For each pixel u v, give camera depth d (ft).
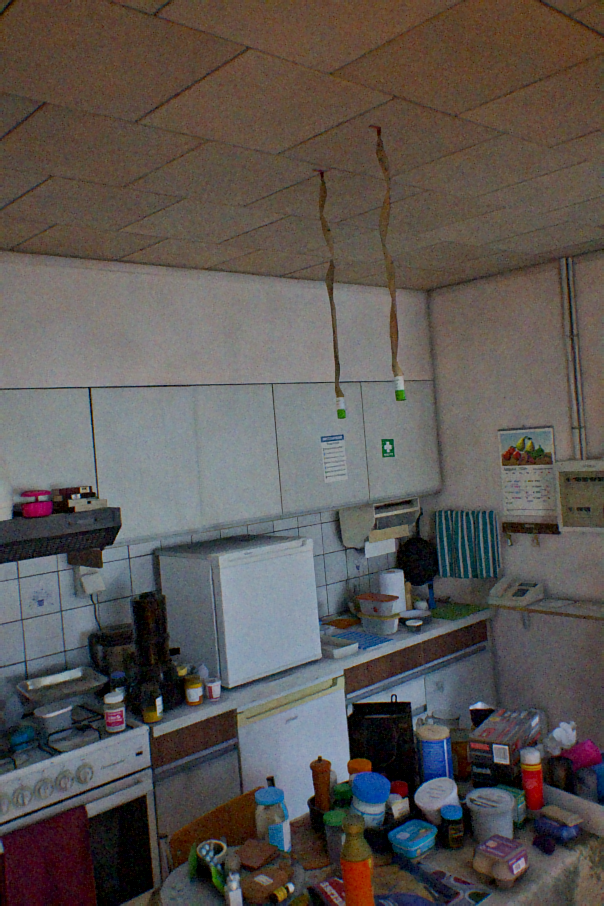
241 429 11.161
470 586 13.753
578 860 6.355
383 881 6.008
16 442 9.038
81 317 9.635
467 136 6.608
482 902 5.785
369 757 7.518
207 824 7.231
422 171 7.419
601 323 11.740
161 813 9.082
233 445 11.057
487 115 6.191
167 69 5.016
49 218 7.949
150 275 10.299
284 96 5.549
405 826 6.680
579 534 12.215
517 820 6.802
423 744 7.487
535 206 8.975
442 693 12.456
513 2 4.549
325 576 13.532
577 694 12.417
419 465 13.656
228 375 11.054
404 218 9.033
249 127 6.048
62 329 9.466
